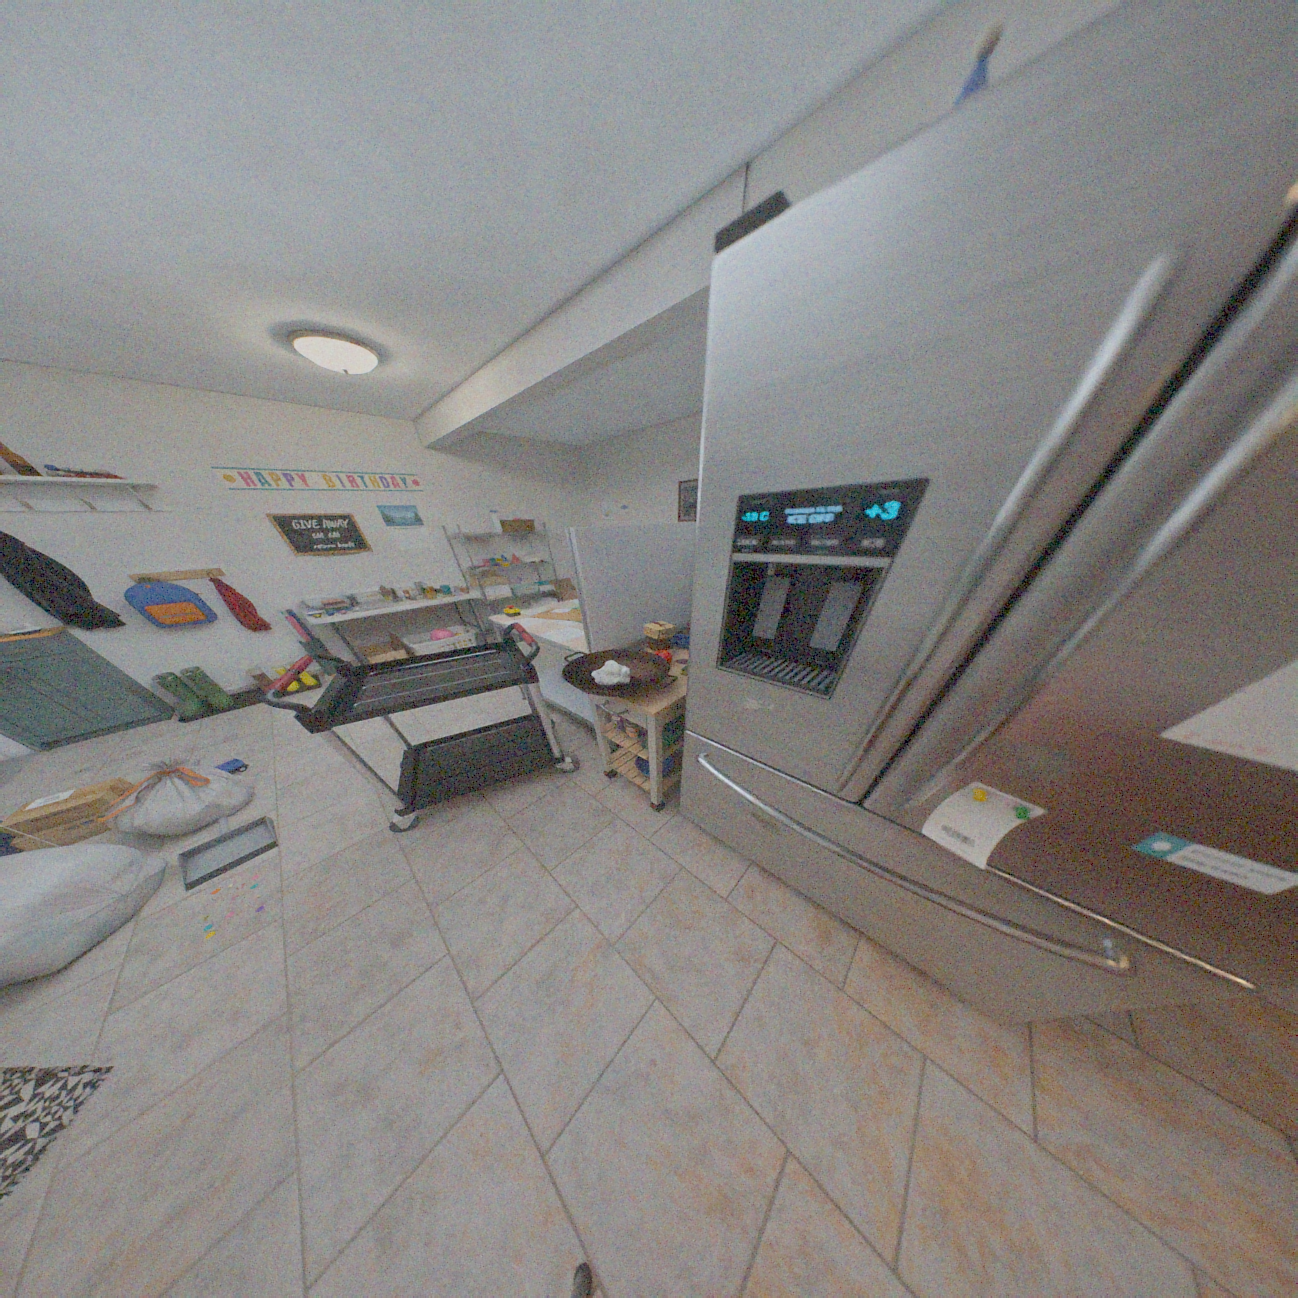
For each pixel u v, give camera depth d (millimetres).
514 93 659
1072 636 295
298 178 799
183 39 570
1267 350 226
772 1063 718
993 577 370
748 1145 625
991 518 349
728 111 702
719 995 824
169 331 1357
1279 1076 676
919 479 368
